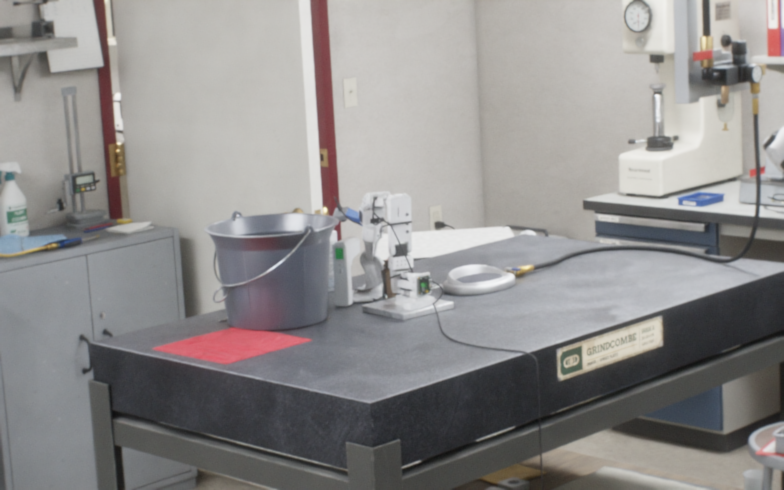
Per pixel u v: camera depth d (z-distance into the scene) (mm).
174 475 6093
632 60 7070
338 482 3611
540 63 7401
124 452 5933
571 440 3963
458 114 7594
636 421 6487
